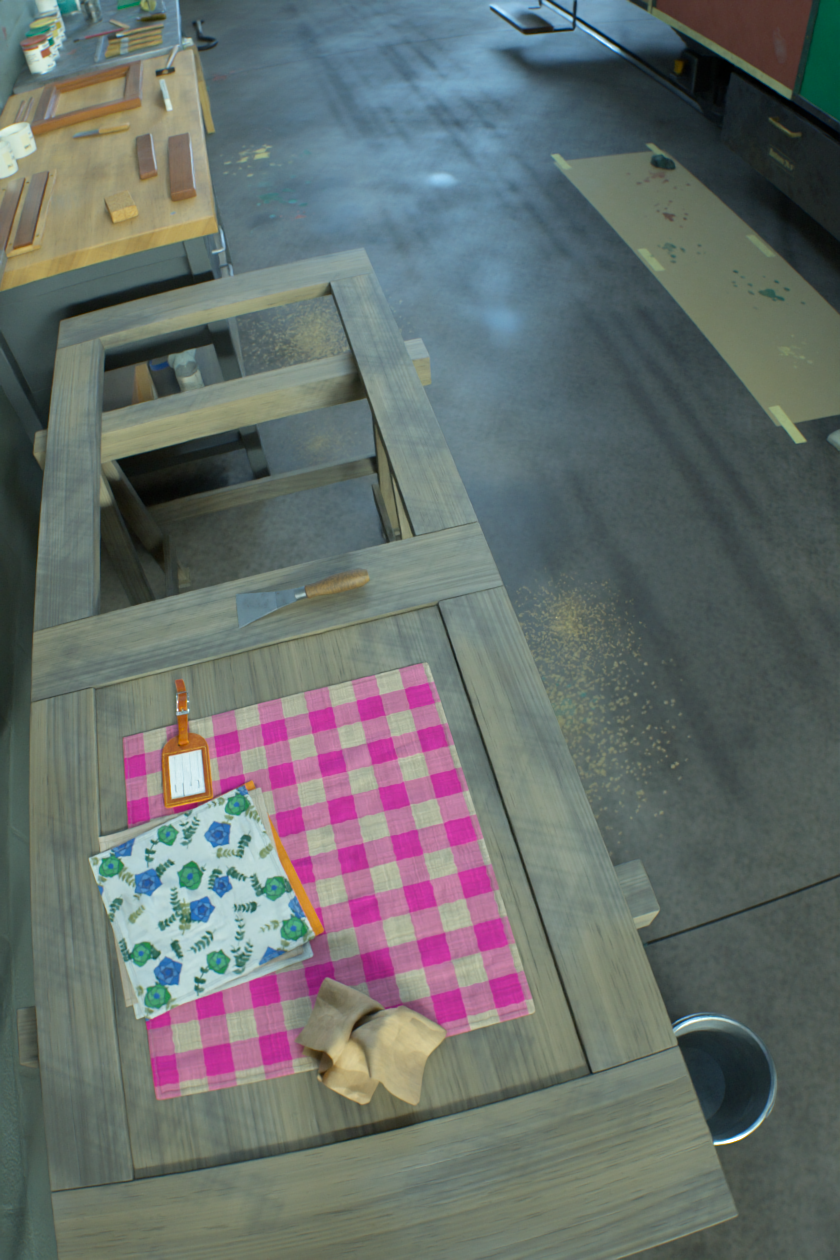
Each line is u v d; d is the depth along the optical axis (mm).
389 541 1916
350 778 1005
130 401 2178
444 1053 813
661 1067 780
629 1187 714
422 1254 693
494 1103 776
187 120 2067
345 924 901
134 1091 804
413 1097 765
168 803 996
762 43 2581
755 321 2742
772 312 2771
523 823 950
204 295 1658
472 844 945
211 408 1491
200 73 3827
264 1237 709
